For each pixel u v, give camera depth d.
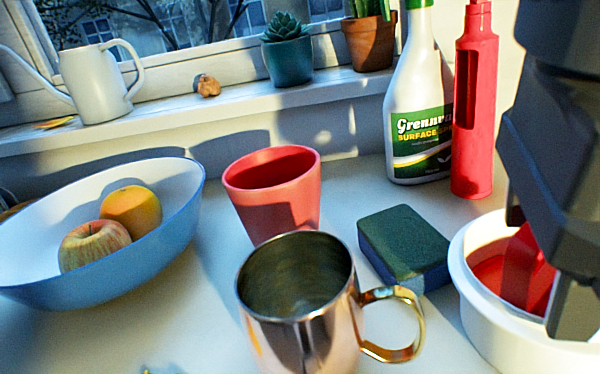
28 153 0.580
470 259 0.296
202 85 0.574
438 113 0.433
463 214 0.403
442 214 0.410
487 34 0.351
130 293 0.385
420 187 0.469
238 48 0.618
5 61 0.638
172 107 0.573
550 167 0.155
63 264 0.348
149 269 0.346
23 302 0.316
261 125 0.571
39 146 0.573
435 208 0.422
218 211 0.509
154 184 0.506
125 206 0.418
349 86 0.513
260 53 0.617
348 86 0.513
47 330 0.358
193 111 0.538
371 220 0.369
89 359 0.315
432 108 0.429
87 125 0.573
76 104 0.559
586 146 0.128
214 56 0.622
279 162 0.422
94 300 0.327
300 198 0.344
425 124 0.436
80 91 0.544
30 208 0.433
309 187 0.348
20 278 0.378
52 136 0.564
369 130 0.568
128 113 0.597
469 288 0.239
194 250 0.435
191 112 0.539
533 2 0.129
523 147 0.181
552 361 0.211
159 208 0.452
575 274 0.146
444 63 0.422
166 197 0.502
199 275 0.391
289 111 0.559
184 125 0.548
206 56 0.626
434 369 0.253
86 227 0.382
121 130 0.555
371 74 0.523
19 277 0.378
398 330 0.286
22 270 0.388
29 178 0.629
